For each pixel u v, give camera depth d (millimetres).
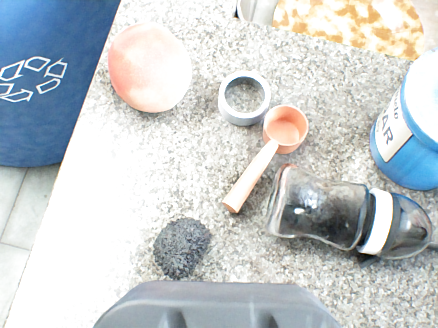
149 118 576
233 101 585
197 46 605
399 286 529
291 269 531
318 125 580
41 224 538
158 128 573
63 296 517
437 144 462
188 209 547
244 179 525
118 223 540
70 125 1310
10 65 995
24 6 880
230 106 583
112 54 529
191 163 562
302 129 563
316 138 575
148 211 545
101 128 571
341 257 536
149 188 552
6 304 1367
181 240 495
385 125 526
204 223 543
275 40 610
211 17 617
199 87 589
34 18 917
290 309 101
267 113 551
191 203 549
